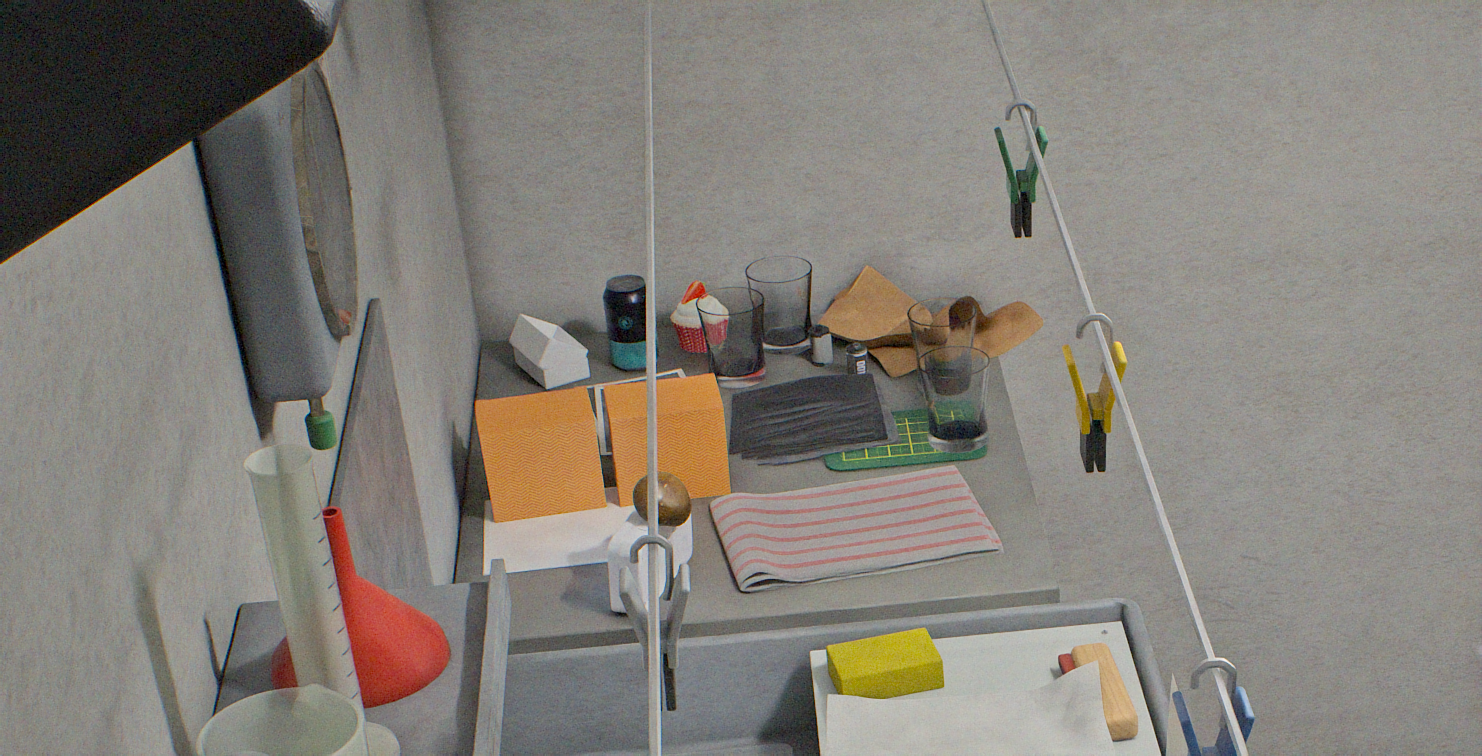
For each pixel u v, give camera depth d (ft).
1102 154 10.654
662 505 8.711
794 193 10.566
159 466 4.993
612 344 10.332
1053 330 11.048
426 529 8.556
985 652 8.527
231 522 5.585
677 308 10.477
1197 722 12.230
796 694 8.706
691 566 9.096
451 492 9.286
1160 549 11.697
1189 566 11.765
